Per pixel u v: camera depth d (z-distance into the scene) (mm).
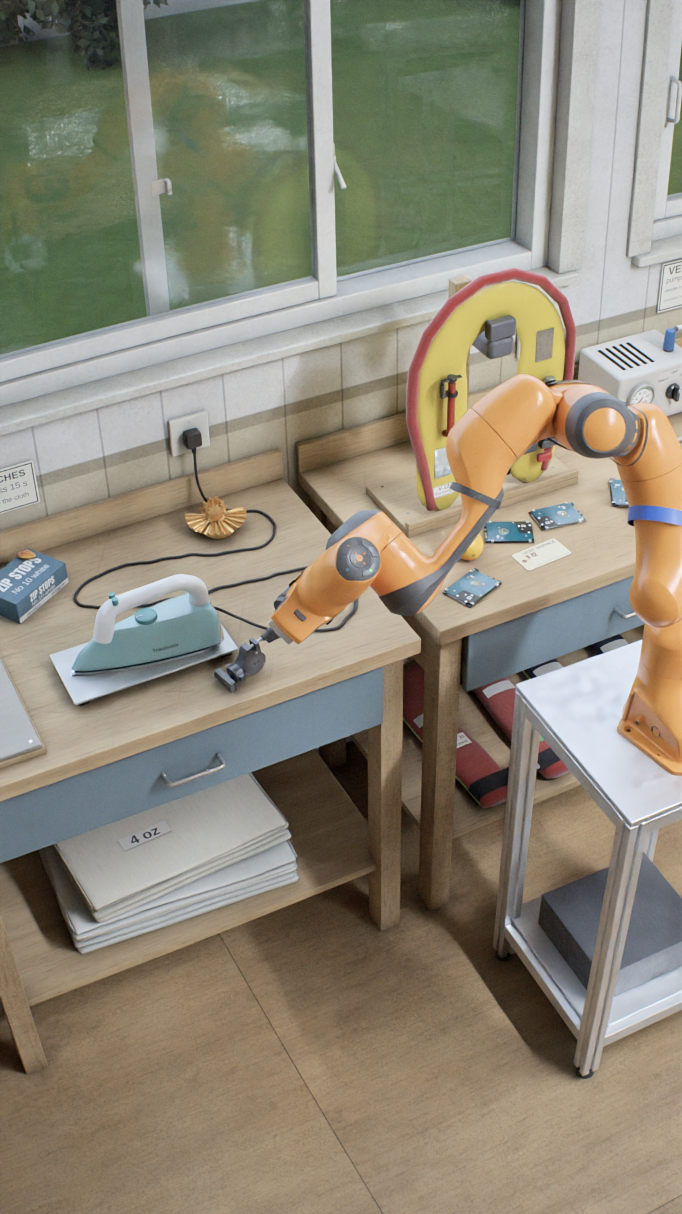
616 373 3111
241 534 2920
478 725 3412
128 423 2833
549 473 3042
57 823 2505
